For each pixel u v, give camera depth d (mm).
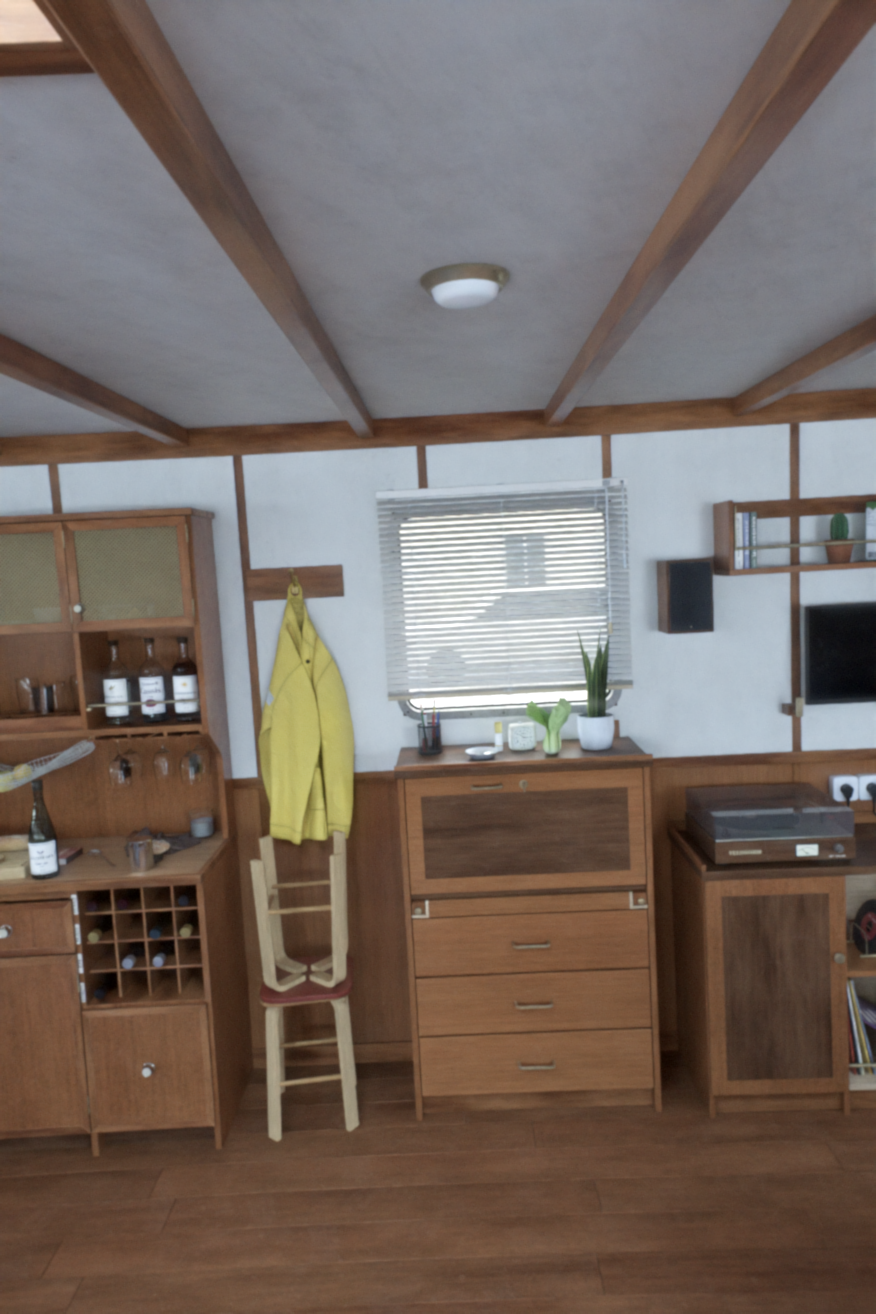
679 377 2593
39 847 2735
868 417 2988
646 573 3072
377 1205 2548
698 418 2995
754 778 3144
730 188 1111
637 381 2615
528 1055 2882
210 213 1099
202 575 2906
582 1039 2874
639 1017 2864
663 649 3099
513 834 2803
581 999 2860
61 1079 2794
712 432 3019
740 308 1891
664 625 2982
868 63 967
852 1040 2879
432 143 1079
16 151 1056
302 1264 2357
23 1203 2654
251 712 3142
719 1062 2813
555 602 3051
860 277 1729
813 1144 2717
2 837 2932
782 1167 2624
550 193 1242
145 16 786
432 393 2621
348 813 3084
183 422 2902
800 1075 2811
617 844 2803
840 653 2987
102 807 3159
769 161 1187
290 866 3200
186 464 3052
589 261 1533
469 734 3140
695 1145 2732
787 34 853
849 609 2971
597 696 2936
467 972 2856
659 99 1009
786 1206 2474
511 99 989
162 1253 2424
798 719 3115
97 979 2872
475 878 2822
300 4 810
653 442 3025
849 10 765
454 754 2979
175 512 2787
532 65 925
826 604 3076
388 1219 2493
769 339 2190
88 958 2812
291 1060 3265
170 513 2788
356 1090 3097
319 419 2969
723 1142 2740
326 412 2845
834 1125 2800
